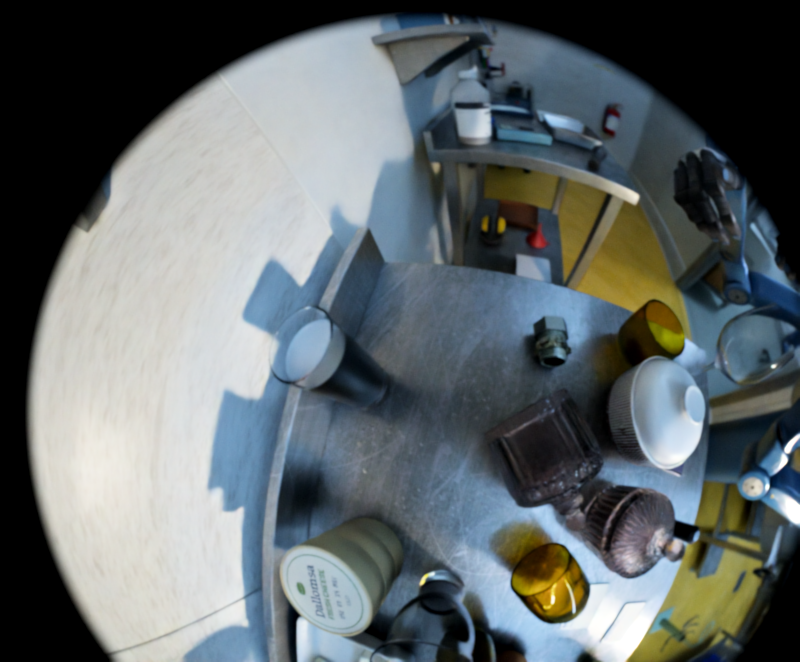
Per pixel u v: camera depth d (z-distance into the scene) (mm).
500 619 232
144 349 96
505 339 286
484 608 239
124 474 83
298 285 262
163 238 73
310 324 192
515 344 283
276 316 245
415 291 320
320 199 226
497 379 281
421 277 323
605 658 171
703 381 210
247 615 222
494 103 380
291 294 256
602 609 201
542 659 202
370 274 311
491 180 1365
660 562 191
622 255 1075
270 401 272
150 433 114
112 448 71
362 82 110
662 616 637
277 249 205
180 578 125
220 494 204
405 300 321
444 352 298
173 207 64
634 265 1049
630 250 1065
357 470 297
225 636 163
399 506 280
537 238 887
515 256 937
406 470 285
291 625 248
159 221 59
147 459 110
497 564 248
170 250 86
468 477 271
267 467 284
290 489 248
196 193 76
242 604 218
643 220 1059
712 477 472
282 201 174
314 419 276
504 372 281
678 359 228
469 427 279
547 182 1275
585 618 203
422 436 288
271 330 244
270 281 216
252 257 178
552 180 1272
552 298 282
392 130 262
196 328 145
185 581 131
